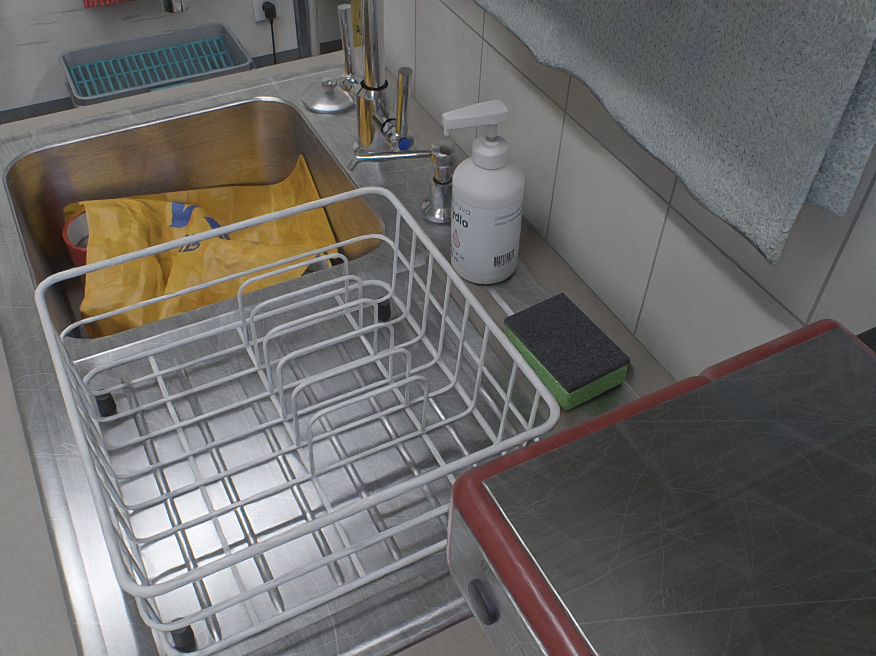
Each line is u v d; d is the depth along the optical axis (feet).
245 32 8.956
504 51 2.763
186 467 2.246
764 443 1.136
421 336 2.468
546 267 2.820
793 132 1.525
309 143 3.401
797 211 1.576
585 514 1.051
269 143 3.596
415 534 2.131
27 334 2.525
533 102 2.704
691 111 1.743
